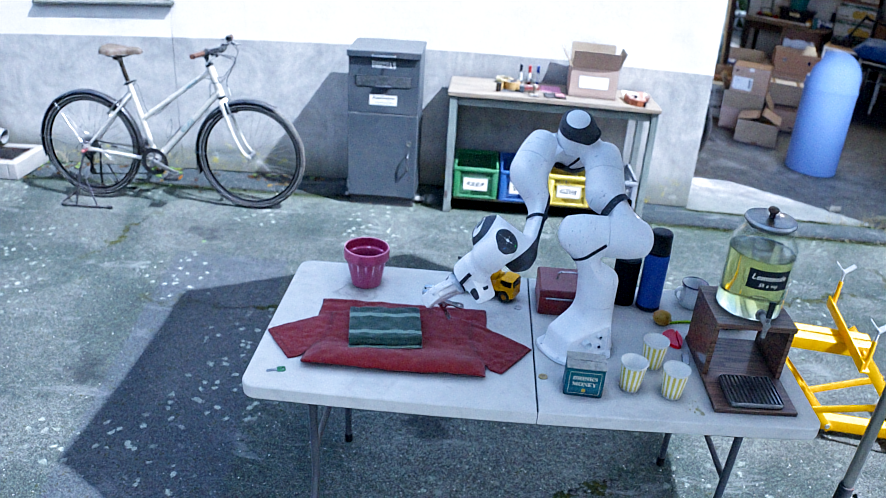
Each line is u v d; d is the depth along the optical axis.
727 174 5.754
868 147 6.934
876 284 4.131
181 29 4.636
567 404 1.781
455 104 4.323
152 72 4.785
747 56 7.685
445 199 4.617
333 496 2.419
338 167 5.043
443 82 4.719
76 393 2.786
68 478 2.372
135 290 3.541
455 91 4.285
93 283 3.573
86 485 2.352
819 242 4.640
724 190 5.402
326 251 4.060
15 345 3.039
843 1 9.229
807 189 5.588
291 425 2.731
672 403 1.804
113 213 4.351
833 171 5.922
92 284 3.564
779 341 1.889
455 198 4.885
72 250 3.880
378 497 2.430
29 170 4.874
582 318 1.947
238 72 4.758
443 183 5.054
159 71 4.779
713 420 1.748
